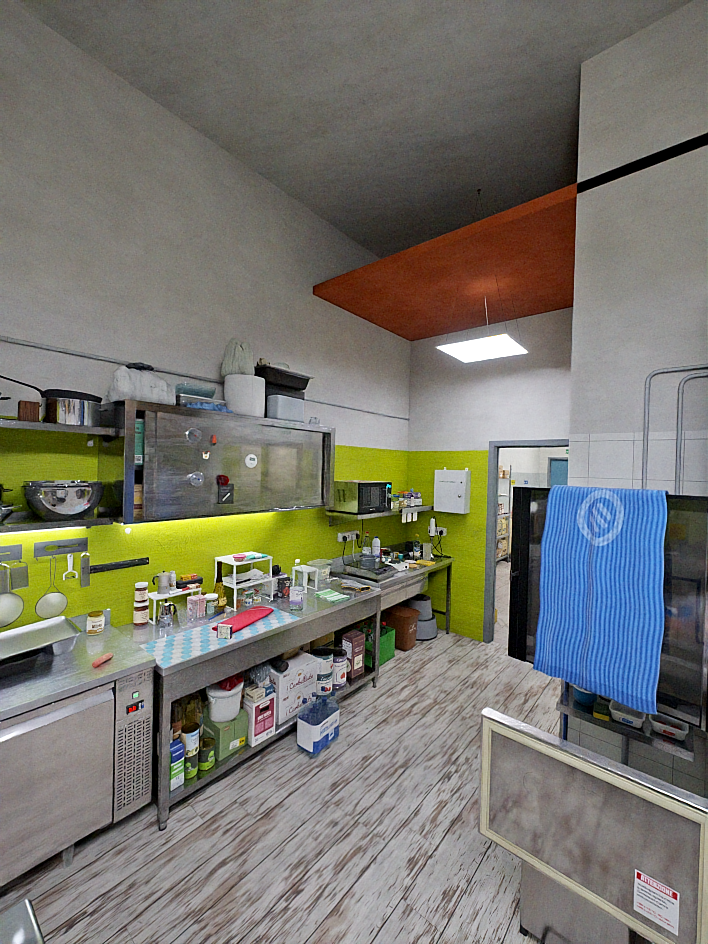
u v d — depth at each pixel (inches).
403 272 123.81
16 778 62.41
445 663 147.77
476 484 169.36
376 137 108.18
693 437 74.71
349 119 102.79
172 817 80.75
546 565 61.62
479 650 159.15
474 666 146.07
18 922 32.91
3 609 77.99
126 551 96.85
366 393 166.24
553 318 150.38
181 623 98.40
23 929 32.43
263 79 92.71
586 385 86.14
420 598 179.31
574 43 83.21
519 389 158.21
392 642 150.29
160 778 77.46
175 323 104.45
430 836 78.03
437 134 106.70
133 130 95.48
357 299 144.61
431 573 182.88
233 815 81.57
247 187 119.92
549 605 61.31
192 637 90.58
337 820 81.03
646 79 79.74
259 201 123.32
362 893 67.27
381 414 173.04
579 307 87.12
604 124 84.35
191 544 109.48
